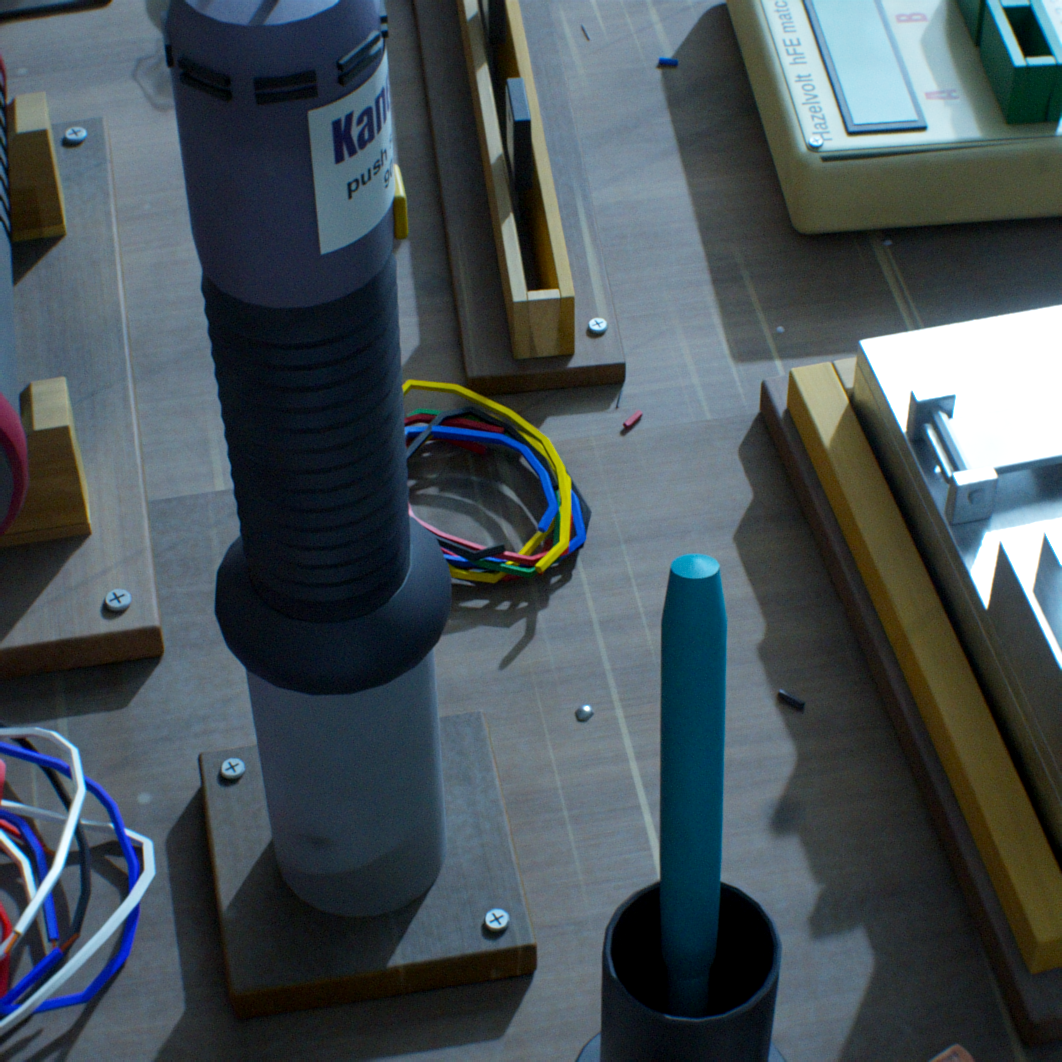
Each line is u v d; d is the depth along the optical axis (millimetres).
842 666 665
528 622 676
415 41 850
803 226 767
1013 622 596
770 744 648
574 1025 592
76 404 716
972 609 625
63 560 676
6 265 668
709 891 522
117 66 844
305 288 453
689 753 503
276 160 431
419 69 839
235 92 421
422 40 836
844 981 599
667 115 821
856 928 609
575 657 668
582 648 670
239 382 478
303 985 587
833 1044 587
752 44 805
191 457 719
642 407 730
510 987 600
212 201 443
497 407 710
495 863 609
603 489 708
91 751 649
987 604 613
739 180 798
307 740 550
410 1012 595
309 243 446
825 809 633
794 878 620
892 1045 587
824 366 702
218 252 453
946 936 607
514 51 794
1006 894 591
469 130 803
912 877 619
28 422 655
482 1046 589
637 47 846
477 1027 592
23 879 605
